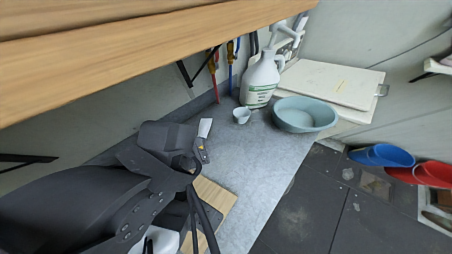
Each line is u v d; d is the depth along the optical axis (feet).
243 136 1.442
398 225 2.768
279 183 1.088
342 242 2.643
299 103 1.554
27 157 0.706
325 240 2.678
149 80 0.933
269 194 1.037
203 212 0.292
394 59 1.939
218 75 1.540
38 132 0.675
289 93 1.859
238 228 0.904
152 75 0.923
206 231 0.258
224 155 1.296
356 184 3.351
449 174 2.854
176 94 1.237
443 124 2.294
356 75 1.954
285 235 2.766
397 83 2.160
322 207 3.062
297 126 1.169
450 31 1.493
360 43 1.994
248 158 1.259
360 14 1.751
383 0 1.562
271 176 1.131
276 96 1.880
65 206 0.170
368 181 3.383
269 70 1.154
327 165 3.730
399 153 3.181
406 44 1.753
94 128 0.878
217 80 1.600
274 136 1.417
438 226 2.741
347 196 3.183
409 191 3.177
